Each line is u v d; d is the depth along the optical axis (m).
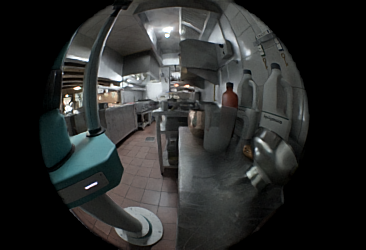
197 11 0.282
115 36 0.884
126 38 1.124
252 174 0.077
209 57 0.674
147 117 3.337
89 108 0.185
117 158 0.165
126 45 1.432
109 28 0.107
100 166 0.105
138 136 2.337
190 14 0.376
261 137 0.074
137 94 3.600
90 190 0.072
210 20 0.352
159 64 3.316
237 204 0.062
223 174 0.132
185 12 0.364
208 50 0.647
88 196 0.062
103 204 0.130
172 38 1.113
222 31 0.362
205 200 0.087
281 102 0.106
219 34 0.444
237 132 0.302
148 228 0.281
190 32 0.751
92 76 0.162
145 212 0.488
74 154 0.095
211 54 0.660
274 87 0.101
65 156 0.067
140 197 0.692
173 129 0.943
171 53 1.781
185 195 0.100
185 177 0.138
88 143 0.155
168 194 0.778
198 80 1.268
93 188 0.080
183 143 0.264
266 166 0.054
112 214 0.138
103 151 0.139
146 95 4.169
